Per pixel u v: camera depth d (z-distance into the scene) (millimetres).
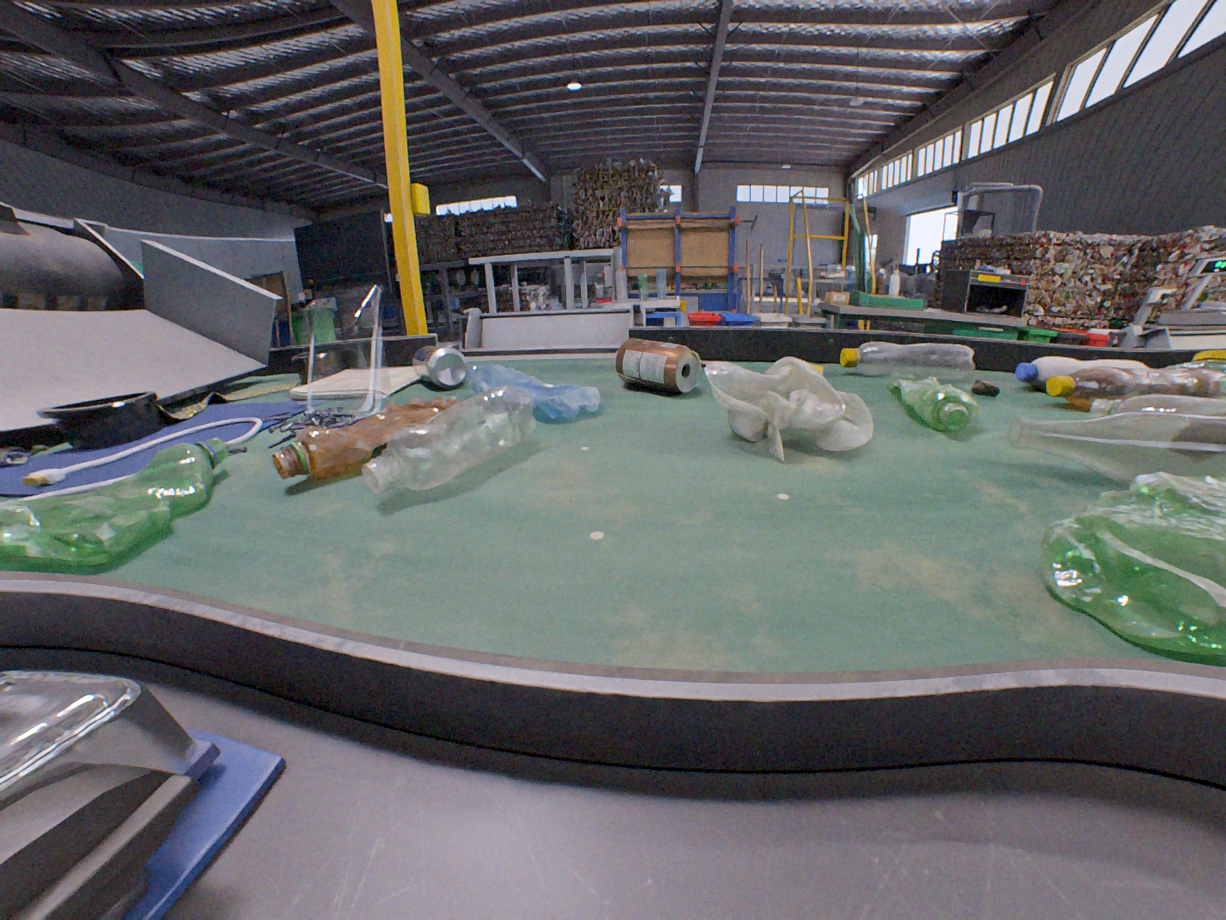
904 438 408
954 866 76
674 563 241
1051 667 91
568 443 419
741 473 346
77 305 691
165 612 114
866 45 10761
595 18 10375
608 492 323
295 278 12008
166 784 70
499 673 100
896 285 2514
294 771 98
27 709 71
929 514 274
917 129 15267
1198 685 80
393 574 233
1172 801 86
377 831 87
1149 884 75
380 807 93
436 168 23219
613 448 404
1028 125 10233
